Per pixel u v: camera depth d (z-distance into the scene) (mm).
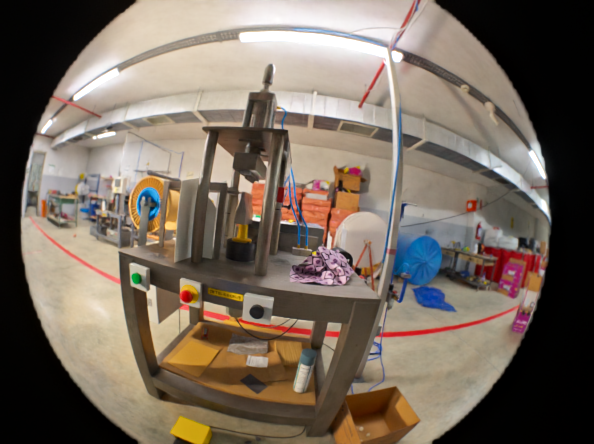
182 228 630
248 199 812
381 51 1207
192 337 971
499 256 3052
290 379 775
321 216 3605
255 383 715
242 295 549
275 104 785
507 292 2061
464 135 2170
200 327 1096
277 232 961
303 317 541
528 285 856
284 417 549
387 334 1577
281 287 550
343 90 2164
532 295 707
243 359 874
